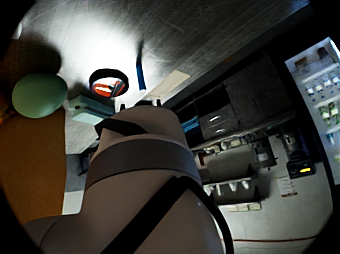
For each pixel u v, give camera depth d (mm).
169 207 63
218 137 2218
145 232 56
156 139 95
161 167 80
